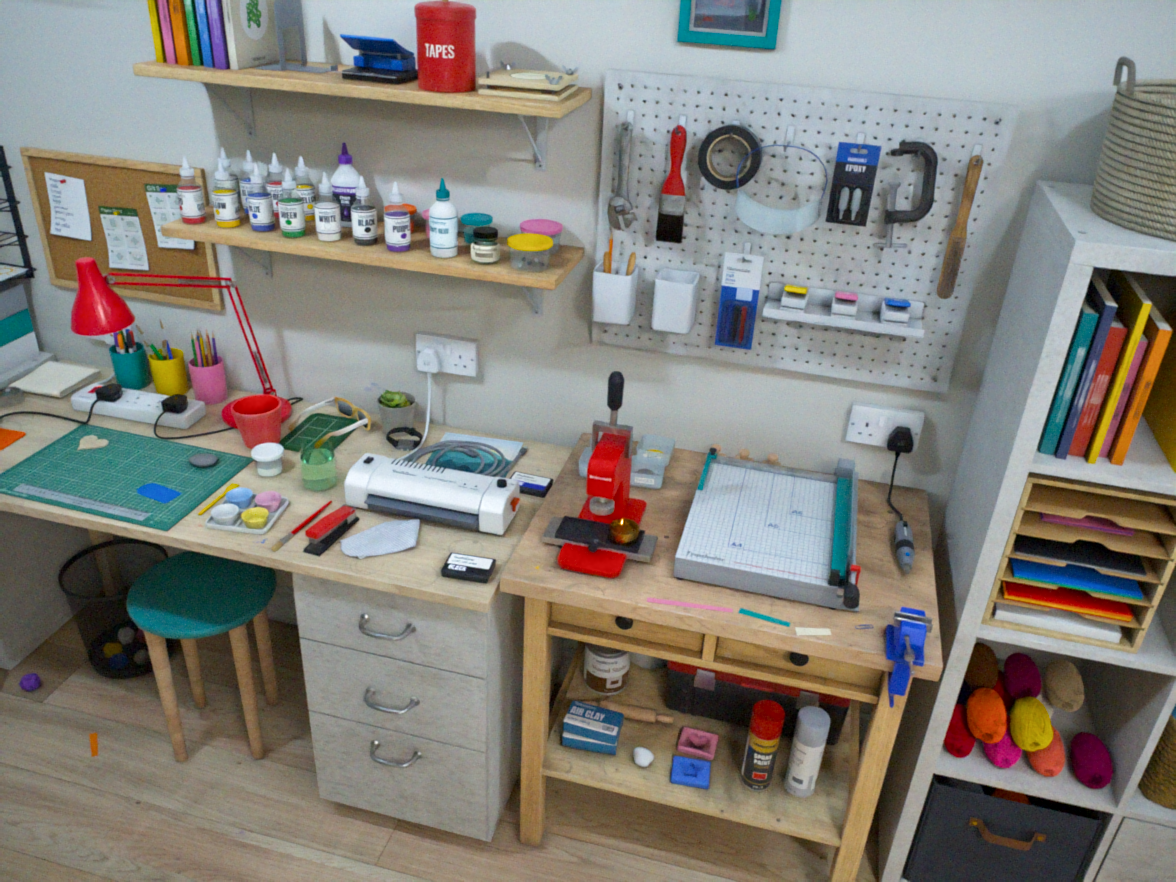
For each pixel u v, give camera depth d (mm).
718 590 1726
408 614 1820
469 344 2169
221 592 2168
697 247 1928
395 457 2160
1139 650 1702
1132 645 1691
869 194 1758
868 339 1925
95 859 2065
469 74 1740
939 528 2107
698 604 1687
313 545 1841
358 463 1975
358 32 1930
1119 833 1855
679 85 1794
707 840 2181
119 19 2050
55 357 2539
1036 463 1560
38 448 2121
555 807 2241
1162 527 1589
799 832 1918
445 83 1724
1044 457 1580
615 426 1753
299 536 1878
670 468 2097
